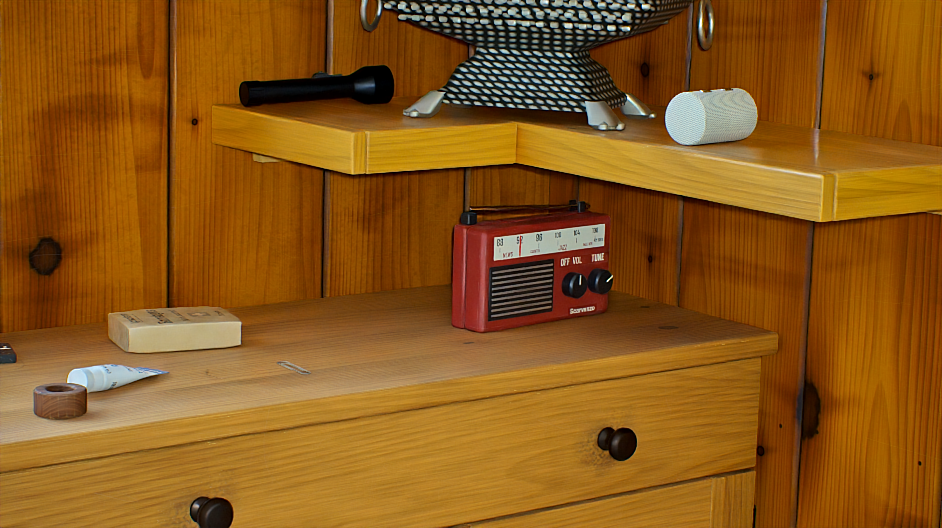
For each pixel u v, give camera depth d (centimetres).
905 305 189.9
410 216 218.7
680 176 176.8
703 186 174.7
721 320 206.7
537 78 193.9
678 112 180.3
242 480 168.8
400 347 190.4
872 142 186.6
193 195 202.6
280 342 191.0
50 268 194.7
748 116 182.5
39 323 195.0
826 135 191.1
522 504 187.2
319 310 205.8
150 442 161.7
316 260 212.6
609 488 193.3
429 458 180.0
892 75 188.9
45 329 193.6
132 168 198.2
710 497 201.5
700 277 211.3
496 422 183.9
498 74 195.2
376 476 176.9
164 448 164.0
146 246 200.5
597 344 194.1
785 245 201.3
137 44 196.5
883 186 168.1
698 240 211.1
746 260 205.8
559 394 187.8
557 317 203.4
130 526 163.2
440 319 203.2
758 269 204.6
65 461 157.6
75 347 186.6
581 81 192.6
